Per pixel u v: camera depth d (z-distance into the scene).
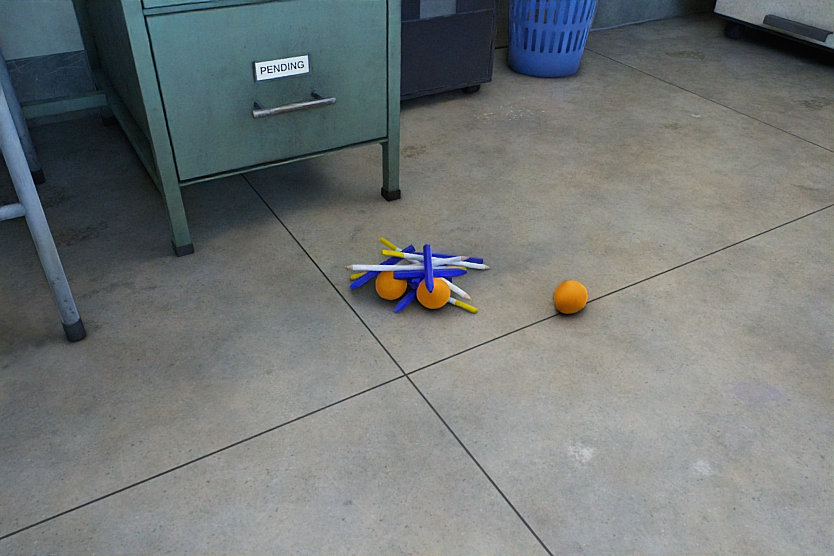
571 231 1.233
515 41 1.866
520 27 1.973
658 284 1.107
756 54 2.089
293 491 0.767
